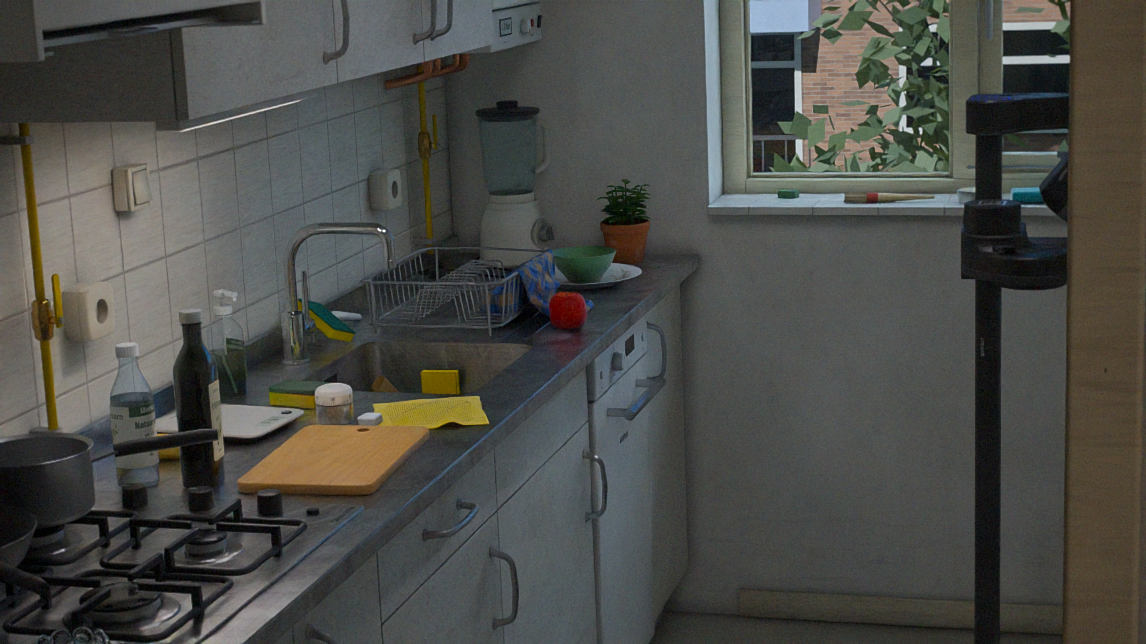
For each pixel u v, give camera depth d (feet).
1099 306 2.554
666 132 15.229
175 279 11.219
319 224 11.926
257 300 12.289
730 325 15.418
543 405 11.794
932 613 15.420
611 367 13.144
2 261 9.482
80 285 10.107
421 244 15.147
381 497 9.296
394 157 14.554
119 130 10.564
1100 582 2.630
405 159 14.778
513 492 11.239
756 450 15.576
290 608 7.890
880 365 15.164
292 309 12.084
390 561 9.355
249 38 9.587
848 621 15.619
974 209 9.521
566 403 12.284
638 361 13.944
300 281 12.927
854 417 15.306
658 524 14.804
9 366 9.558
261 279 12.341
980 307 9.971
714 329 15.459
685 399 15.645
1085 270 2.549
